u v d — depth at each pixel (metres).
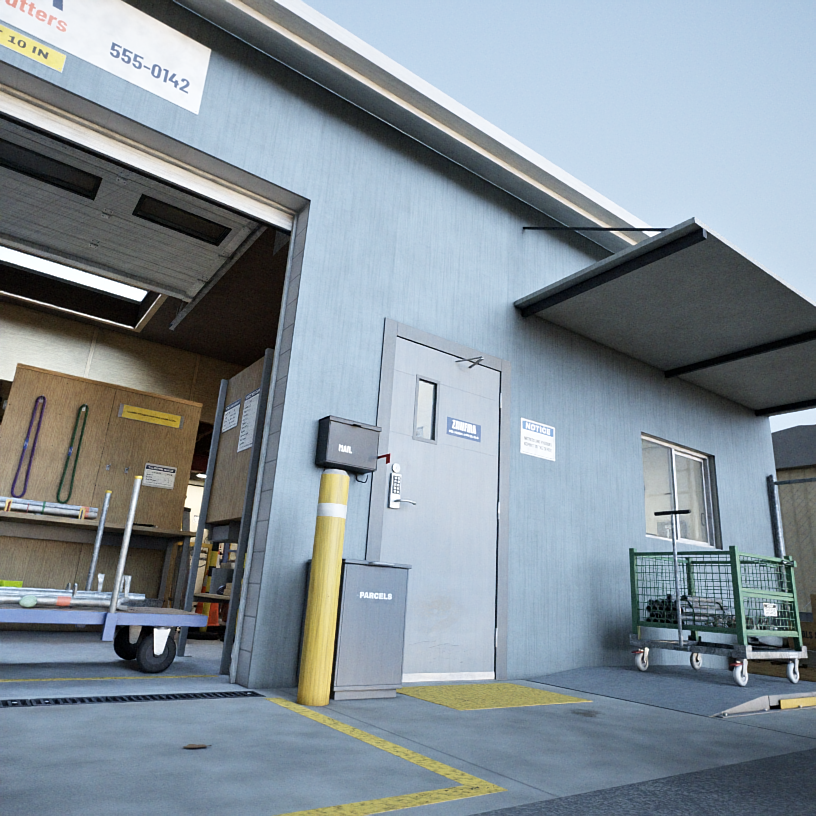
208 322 6.968
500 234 4.724
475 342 4.313
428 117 4.036
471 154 4.498
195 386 7.837
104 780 1.483
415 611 3.557
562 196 4.755
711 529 5.780
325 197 3.796
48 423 5.371
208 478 4.313
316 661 2.640
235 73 3.595
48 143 3.906
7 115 3.005
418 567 3.634
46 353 6.908
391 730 2.222
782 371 5.550
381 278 3.927
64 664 3.305
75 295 6.936
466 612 3.774
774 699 3.319
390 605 3.006
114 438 5.662
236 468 3.973
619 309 4.591
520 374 4.523
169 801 1.371
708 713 2.988
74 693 2.528
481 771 1.768
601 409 5.021
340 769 1.699
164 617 3.205
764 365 5.444
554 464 4.538
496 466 4.185
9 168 4.170
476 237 4.552
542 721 2.572
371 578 2.975
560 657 4.163
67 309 6.856
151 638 3.208
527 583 4.126
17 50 2.894
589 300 4.485
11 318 6.776
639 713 2.922
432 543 3.731
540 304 4.525
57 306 6.802
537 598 4.151
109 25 3.191
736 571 3.781
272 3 3.331
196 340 7.513
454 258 4.365
